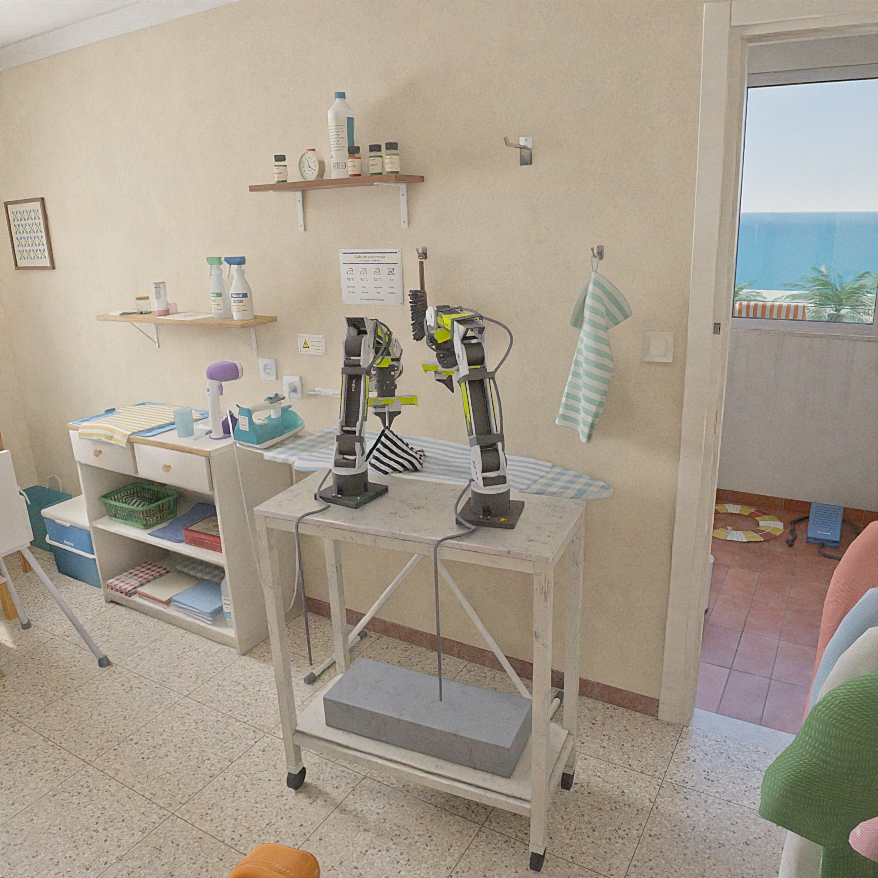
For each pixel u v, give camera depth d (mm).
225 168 2643
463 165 2164
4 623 3019
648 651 2299
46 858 1847
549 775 1825
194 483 2582
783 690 2442
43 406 3727
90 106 2927
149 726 2370
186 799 2055
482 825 1942
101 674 2657
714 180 1811
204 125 2638
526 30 1956
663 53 1799
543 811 1723
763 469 3934
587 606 2369
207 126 2632
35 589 3310
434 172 2219
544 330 2180
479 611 2607
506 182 2110
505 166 2098
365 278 2456
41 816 1989
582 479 2033
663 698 2302
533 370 2235
